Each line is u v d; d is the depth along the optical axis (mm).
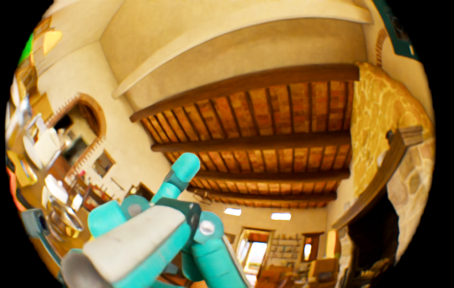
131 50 2933
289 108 2806
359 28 854
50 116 1536
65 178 2013
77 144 7039
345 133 2308
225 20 1623
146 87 3758
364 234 757
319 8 910
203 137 4394
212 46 2448
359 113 1601
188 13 1996
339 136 2349
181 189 108
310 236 4297
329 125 2618
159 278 1271
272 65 2340
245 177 4595
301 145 2891
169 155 5974
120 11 1942
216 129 3992
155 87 3654
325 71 1686
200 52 2611
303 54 1934
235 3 1660
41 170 191
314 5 915
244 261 6584
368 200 695
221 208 7404
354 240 826
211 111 3619
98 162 3325
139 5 1855
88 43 2316
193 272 54
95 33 2150
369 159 1117
